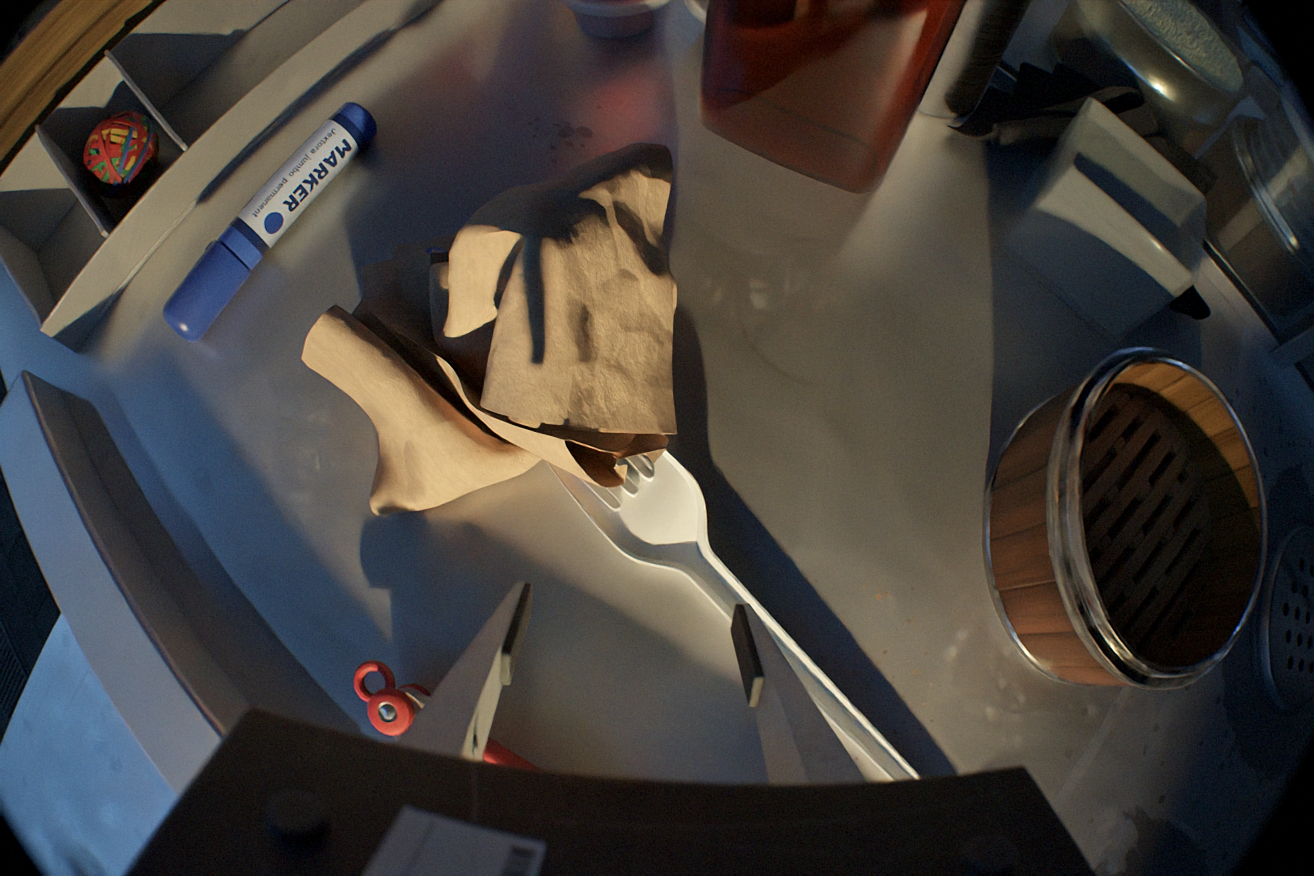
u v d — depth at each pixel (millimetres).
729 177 286
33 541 203
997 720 221
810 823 58
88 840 229
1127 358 201
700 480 249
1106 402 230
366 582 237
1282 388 261
